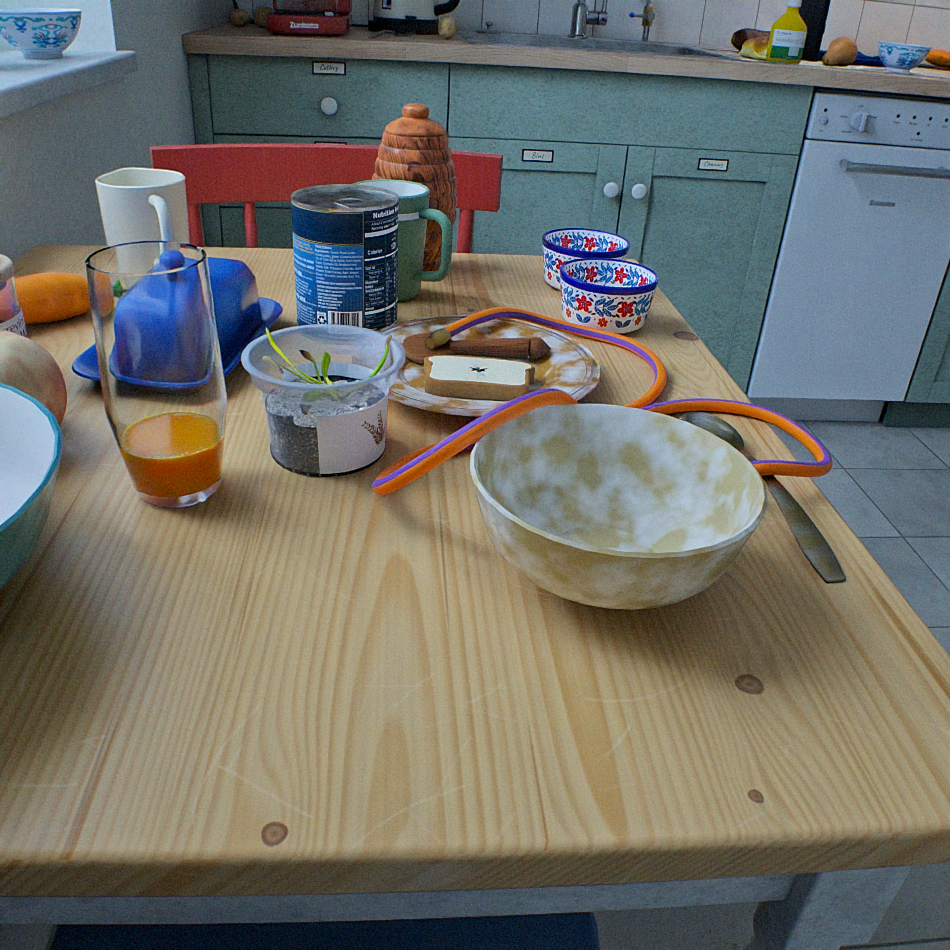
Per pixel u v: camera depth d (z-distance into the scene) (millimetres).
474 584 436
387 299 702
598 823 314
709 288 2025
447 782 327
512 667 385
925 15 2244
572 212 1908
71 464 516
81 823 301
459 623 409
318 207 645
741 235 1962
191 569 434
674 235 1952
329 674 375
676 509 468
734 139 1839
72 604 405
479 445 434
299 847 299
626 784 331
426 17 1915
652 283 733
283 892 305
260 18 1882
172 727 343
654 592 377
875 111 1817
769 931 437
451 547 463
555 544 366
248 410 590
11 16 1067
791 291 2030
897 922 1053
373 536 468
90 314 735
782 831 314
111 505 480
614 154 1839
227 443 549
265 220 1859
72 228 1106
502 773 333
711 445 456
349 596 422
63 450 530
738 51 2146
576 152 1832
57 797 310
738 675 387
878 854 321
